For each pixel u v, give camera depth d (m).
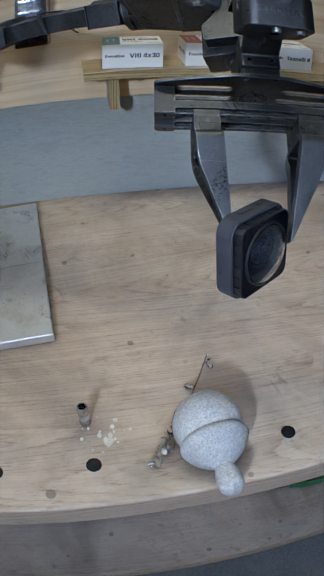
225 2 0.326
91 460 0.534
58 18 0.387
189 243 0.844
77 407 0.546
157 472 0.526
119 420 0.578
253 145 0.951
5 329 0.660
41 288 0.725
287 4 0.231
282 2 0.230
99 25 0.381
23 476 0.511
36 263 0.769
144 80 0.783
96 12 0.373
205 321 0.707
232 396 0.609
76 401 0.596
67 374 0.627
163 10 0.354
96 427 0.569
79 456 0.537
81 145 0.881
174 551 1.028
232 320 0.710
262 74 0.307
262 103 0.324
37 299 0.707
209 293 0.751
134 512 0.521
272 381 0.627
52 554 1.000
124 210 0.916
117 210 0.916
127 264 0.798
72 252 0.818
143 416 0.583
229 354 0.661
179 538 1.056
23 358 0.644
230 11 0.342
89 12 0.374
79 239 0.846
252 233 0.309
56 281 0.762
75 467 0.526
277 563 1.201
